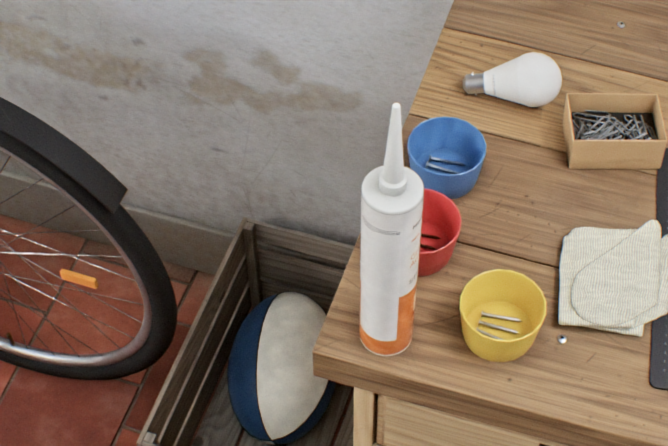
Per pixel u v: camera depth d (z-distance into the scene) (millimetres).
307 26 1698
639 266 1151
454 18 1404
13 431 2058
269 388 1925
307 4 1667
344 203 1984
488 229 1214
